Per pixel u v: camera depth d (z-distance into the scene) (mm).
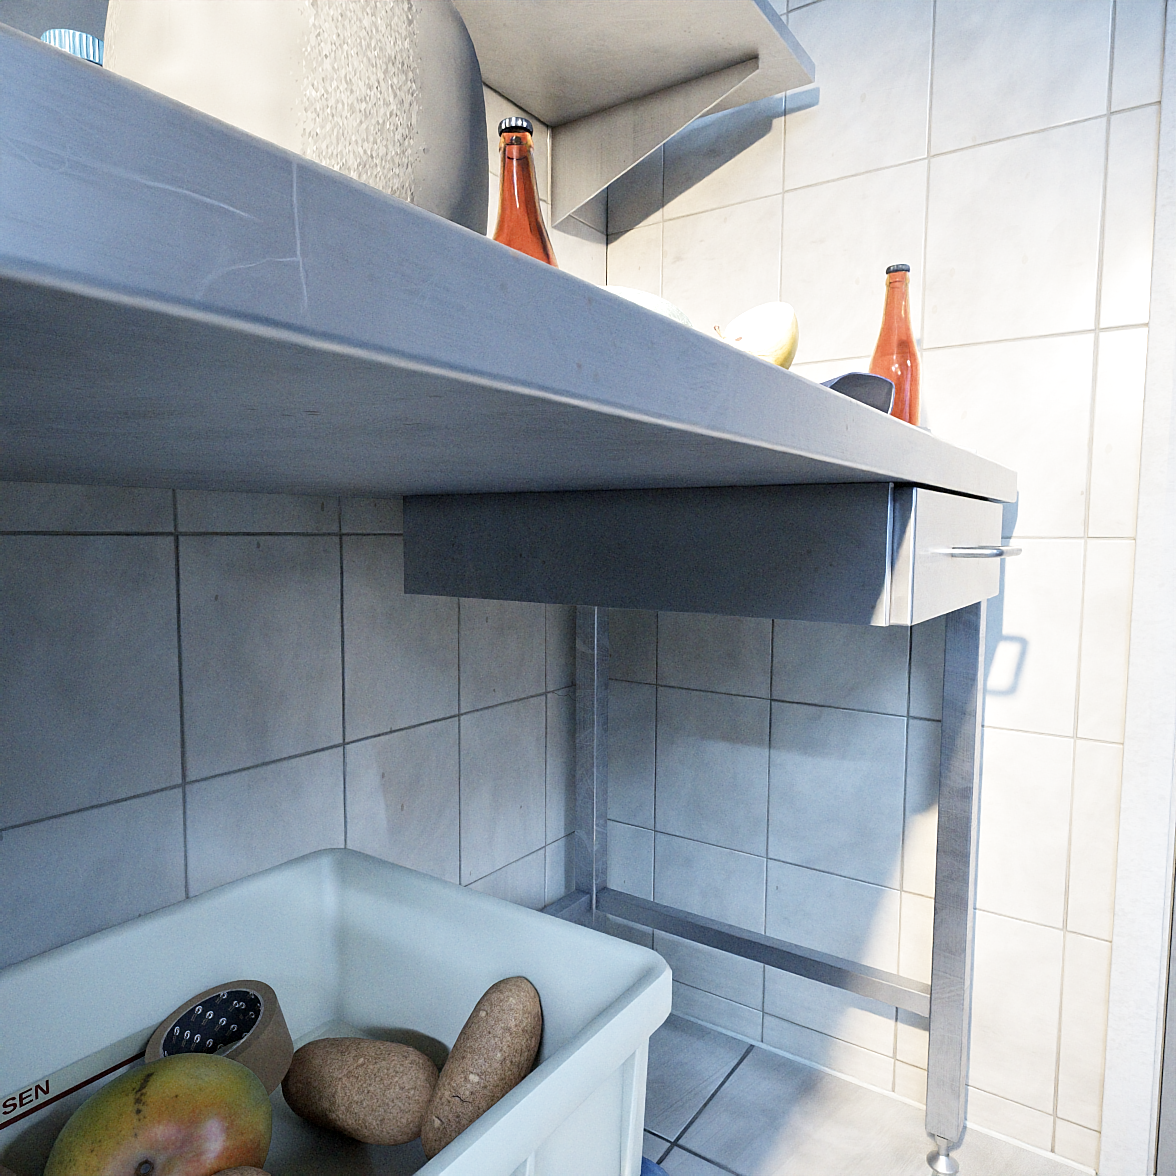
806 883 1269
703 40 1033
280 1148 643
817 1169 1070
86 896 765
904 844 1181
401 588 1064
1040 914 1086
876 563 632
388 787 1063
